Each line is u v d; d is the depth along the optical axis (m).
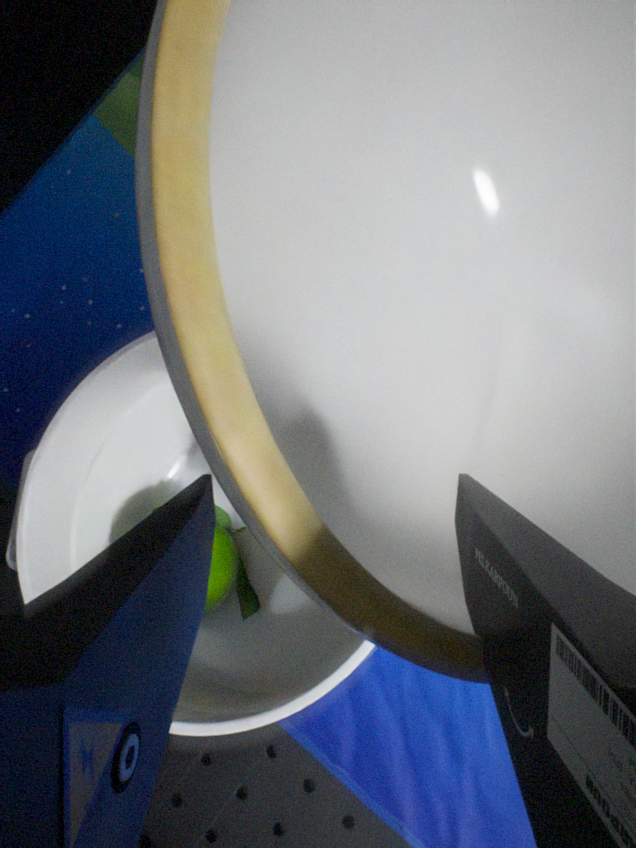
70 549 0.351
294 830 0.359
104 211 0.505
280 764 0.370
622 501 0.165
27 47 0.573
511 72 0.170
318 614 0.385
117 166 0.515
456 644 0.108
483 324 0.191
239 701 0.339
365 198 0.170
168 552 0.100
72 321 0.482
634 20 0.155
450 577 0.146
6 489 0.454
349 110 0.163
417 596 0.131
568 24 0.160
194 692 0.342
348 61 0.156
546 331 0.191
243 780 0.371
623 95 0.168
